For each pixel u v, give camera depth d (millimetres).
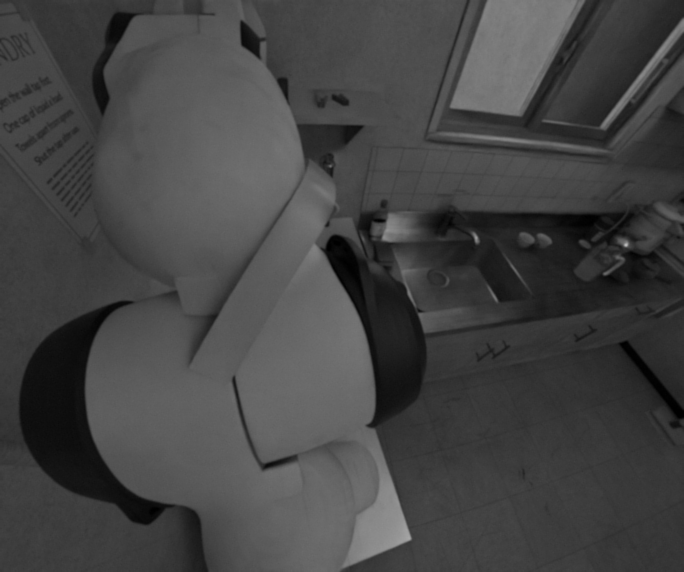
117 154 77
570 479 1302
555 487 1276
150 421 97
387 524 592
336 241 161
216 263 102
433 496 1232
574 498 1246
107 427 95
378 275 138
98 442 95
